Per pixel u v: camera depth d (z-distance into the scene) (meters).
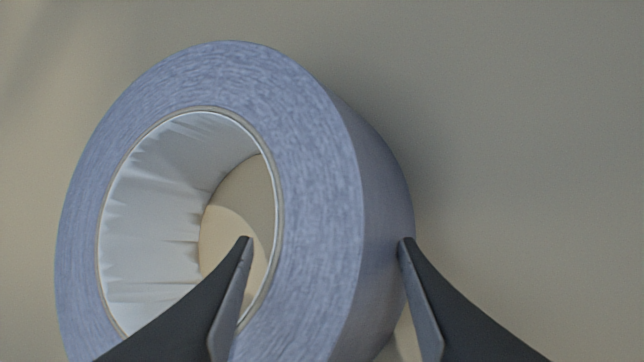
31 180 0.271
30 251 0.255
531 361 0.073
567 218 0.126
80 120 0.259
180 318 0.085
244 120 0.128
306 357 0.102
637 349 0.112
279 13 0.199
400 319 0.142
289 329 0.106
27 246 0.258
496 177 0.137
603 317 0.116
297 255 0.109
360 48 0.173
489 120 0.142
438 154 0.148
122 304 0.144
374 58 0.169
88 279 0.147
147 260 0.165
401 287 0.133
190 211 0.187
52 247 0.245
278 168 0.118
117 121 0.158
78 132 0.257
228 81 0.135
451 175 0.144
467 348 0.077
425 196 0.147
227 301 0.093
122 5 0.264
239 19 0.211
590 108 0.129
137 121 0.153
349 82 0.172
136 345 0.077
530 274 0.127
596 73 0.130
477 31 0.151
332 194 0.108
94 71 0.263
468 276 0.135
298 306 0.106
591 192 0.124
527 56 0.141
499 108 0.142
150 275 0.163
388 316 0.129
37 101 0.289
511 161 0.136
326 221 0.107
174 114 0.144
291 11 0.195
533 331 0.124
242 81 0.132
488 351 0.075
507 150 0.138
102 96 0.253
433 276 0.101
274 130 0.122
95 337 0.139
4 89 0.316
